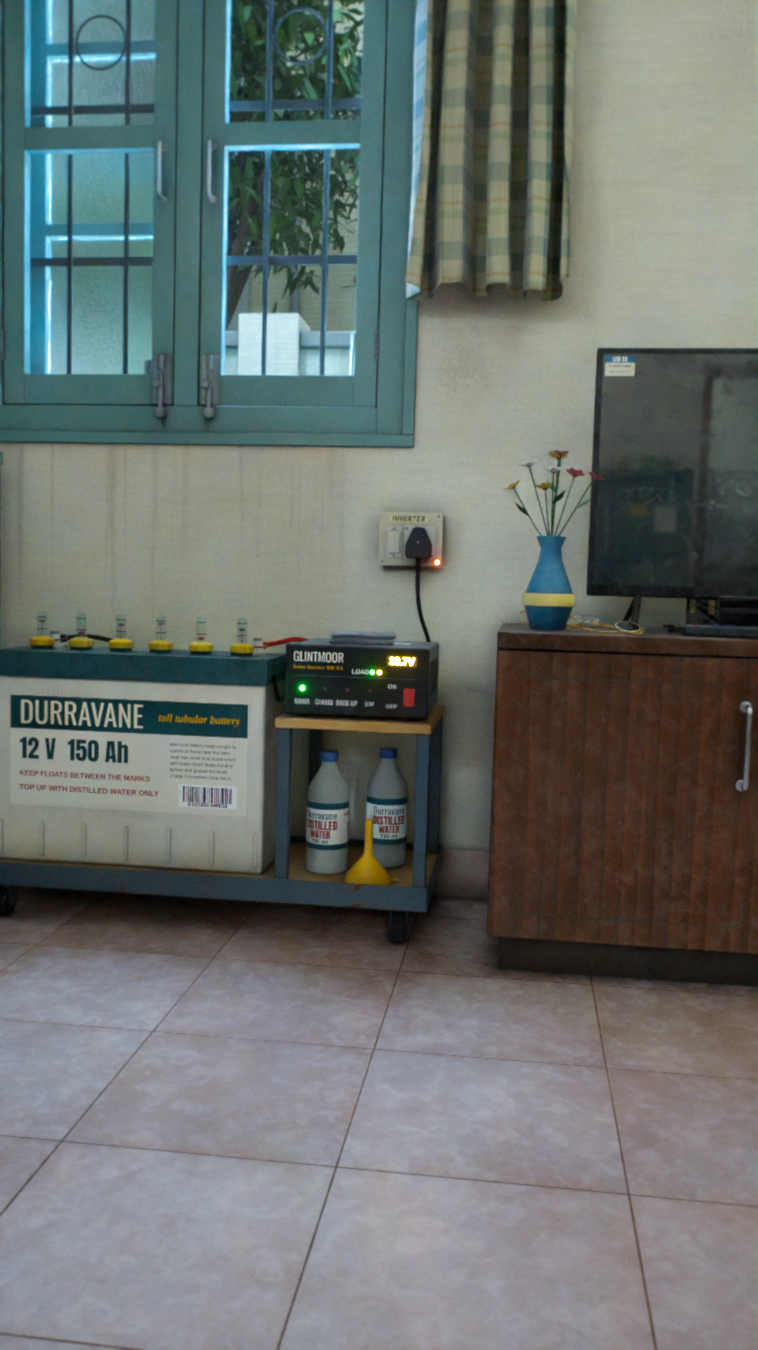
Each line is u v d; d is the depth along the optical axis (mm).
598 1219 1097
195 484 2224
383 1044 1499
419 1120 1289
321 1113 1299
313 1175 1163
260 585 2223
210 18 2153
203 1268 1001
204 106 2168
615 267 2090
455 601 2177
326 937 1943
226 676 1955
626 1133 1272
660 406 1931
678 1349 912
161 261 2203
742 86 2036
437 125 2049
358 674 1890
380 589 2194
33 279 2329
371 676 1887
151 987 1683
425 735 1868
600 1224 1088
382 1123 1279
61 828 2019
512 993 1700
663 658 1678
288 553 2211
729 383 1914
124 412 2234
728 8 2029
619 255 2087
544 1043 1517
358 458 2179
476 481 2153
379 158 2134
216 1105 1311
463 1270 1009
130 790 1996
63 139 2208
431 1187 1146
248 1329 921
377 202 2141
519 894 1735
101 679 1989
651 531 1950
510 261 2069
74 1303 948
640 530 1952
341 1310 948
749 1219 1104
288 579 2215
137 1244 1034
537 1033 1550
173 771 1983
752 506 1925
